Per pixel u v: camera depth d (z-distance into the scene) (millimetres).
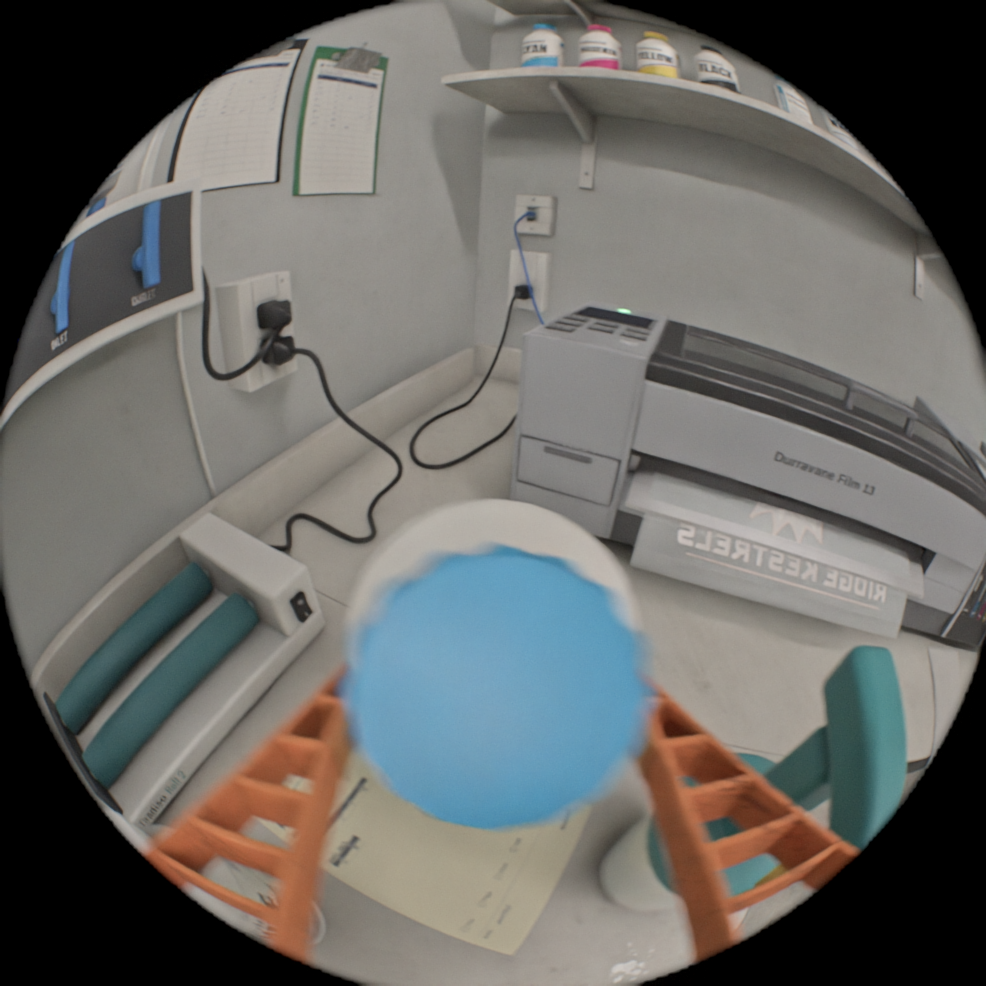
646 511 418
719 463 392
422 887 206
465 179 702
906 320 516
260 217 373
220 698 275
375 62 349
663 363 375
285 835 221
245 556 338
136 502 345
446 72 498
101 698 221
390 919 180
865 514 340
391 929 172
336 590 430
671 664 375
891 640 370
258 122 287
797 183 502
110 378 280
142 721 210
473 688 51
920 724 254
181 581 320
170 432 369
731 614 425
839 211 487
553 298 836
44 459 221
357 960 137
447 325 834
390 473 614
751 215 586
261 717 301
